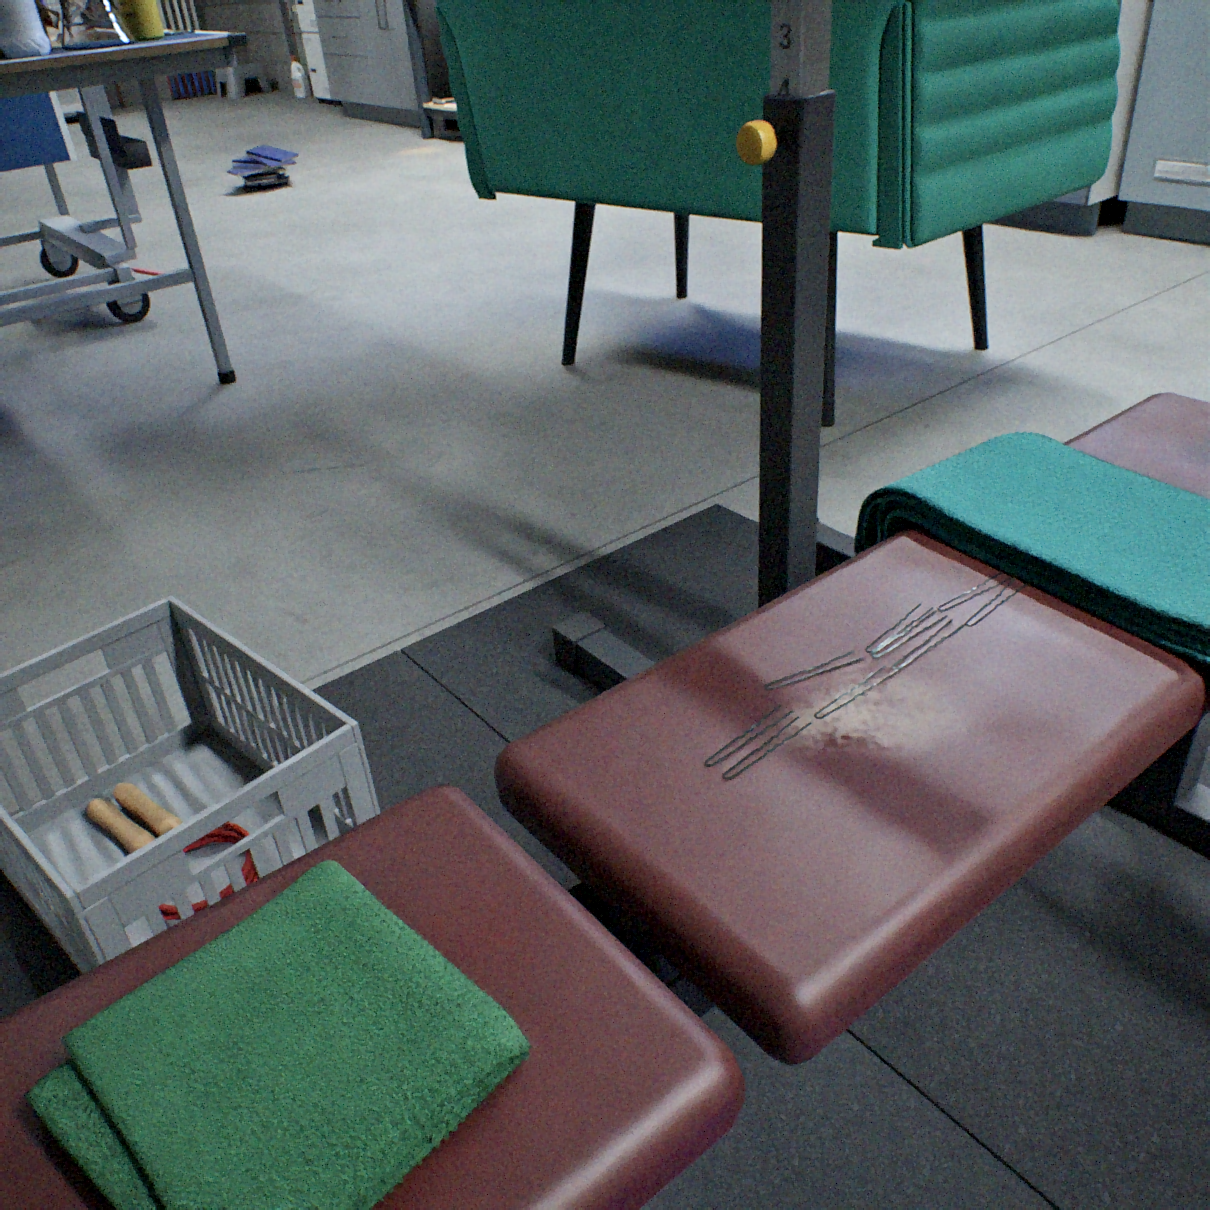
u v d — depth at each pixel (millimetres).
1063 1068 935
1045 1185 851
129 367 2780
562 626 1479
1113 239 3143
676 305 2900
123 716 1312
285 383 2591
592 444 2154
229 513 2003
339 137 5965
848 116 1723
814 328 1225
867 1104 919
